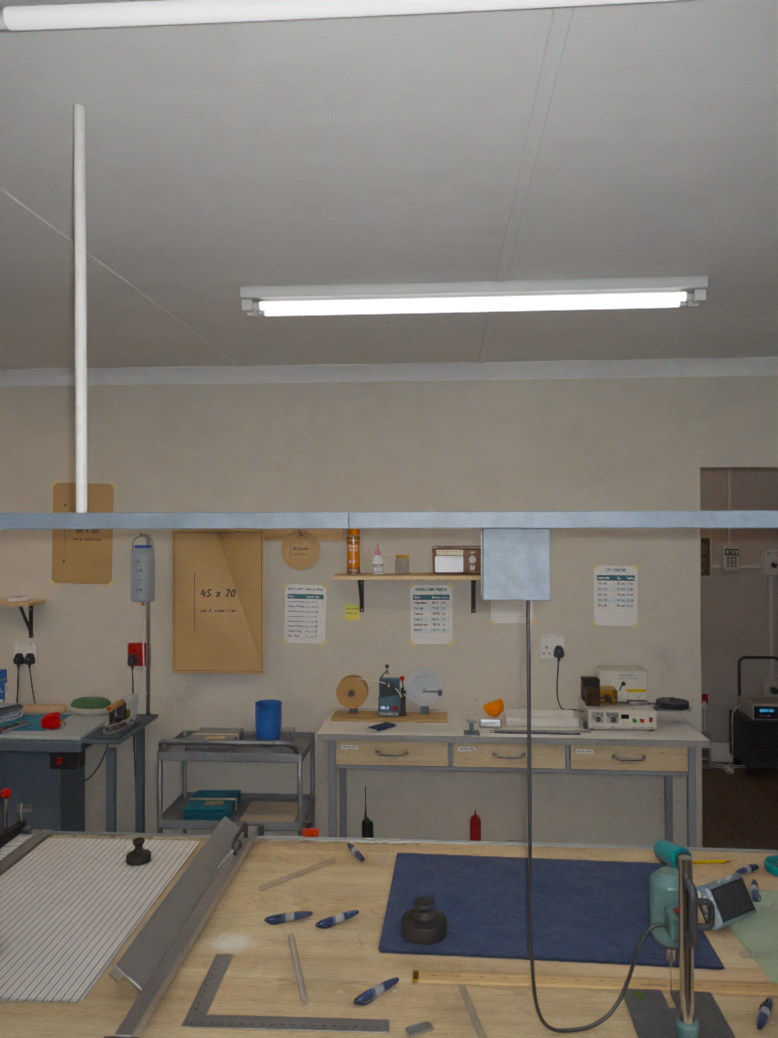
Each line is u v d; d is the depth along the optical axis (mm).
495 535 1417
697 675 3872
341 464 3994
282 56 1307
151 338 3348
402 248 2233
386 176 1763
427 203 1915
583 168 1727
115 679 4072
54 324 3107
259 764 4021
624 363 3846
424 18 1209
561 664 3917
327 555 3998
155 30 1239
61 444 4094
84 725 3736
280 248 2231
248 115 1497
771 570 5921
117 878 2141
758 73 1365
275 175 1757
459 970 1713
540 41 1269
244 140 1595
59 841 2388
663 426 3885
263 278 2510
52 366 3966
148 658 3959
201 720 4041
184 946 1743
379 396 3981
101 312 2925
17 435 4110
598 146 1626
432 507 3962
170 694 4053
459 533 3953
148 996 1564
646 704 3616
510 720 3609
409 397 3971
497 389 3941
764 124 1541
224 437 4035
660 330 3229
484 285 2541
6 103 1457
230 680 4031
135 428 4067
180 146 1621
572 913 1942
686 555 3877
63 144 1614
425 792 3963
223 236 2136
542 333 3272
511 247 2214
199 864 2085
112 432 4075
